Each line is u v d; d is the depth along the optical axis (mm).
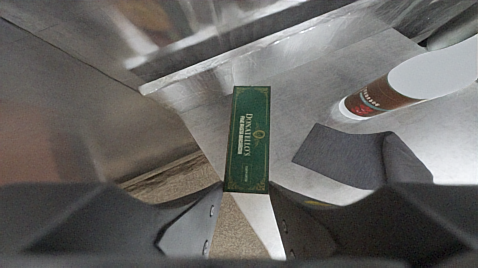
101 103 220
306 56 273
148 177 1033
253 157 128
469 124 246
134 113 279
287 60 258
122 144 388
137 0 126
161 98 212
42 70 146
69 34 128
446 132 244
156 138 448
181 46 185
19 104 169
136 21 140
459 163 230
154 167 884
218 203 107
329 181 235
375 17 244
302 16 221
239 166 127
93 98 205
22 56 129
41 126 214
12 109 172
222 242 891
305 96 280
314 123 264
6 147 225
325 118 265
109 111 244
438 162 232
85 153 350
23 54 128
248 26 198
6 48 120
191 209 59
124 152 448
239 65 215
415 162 224
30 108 180
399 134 248
